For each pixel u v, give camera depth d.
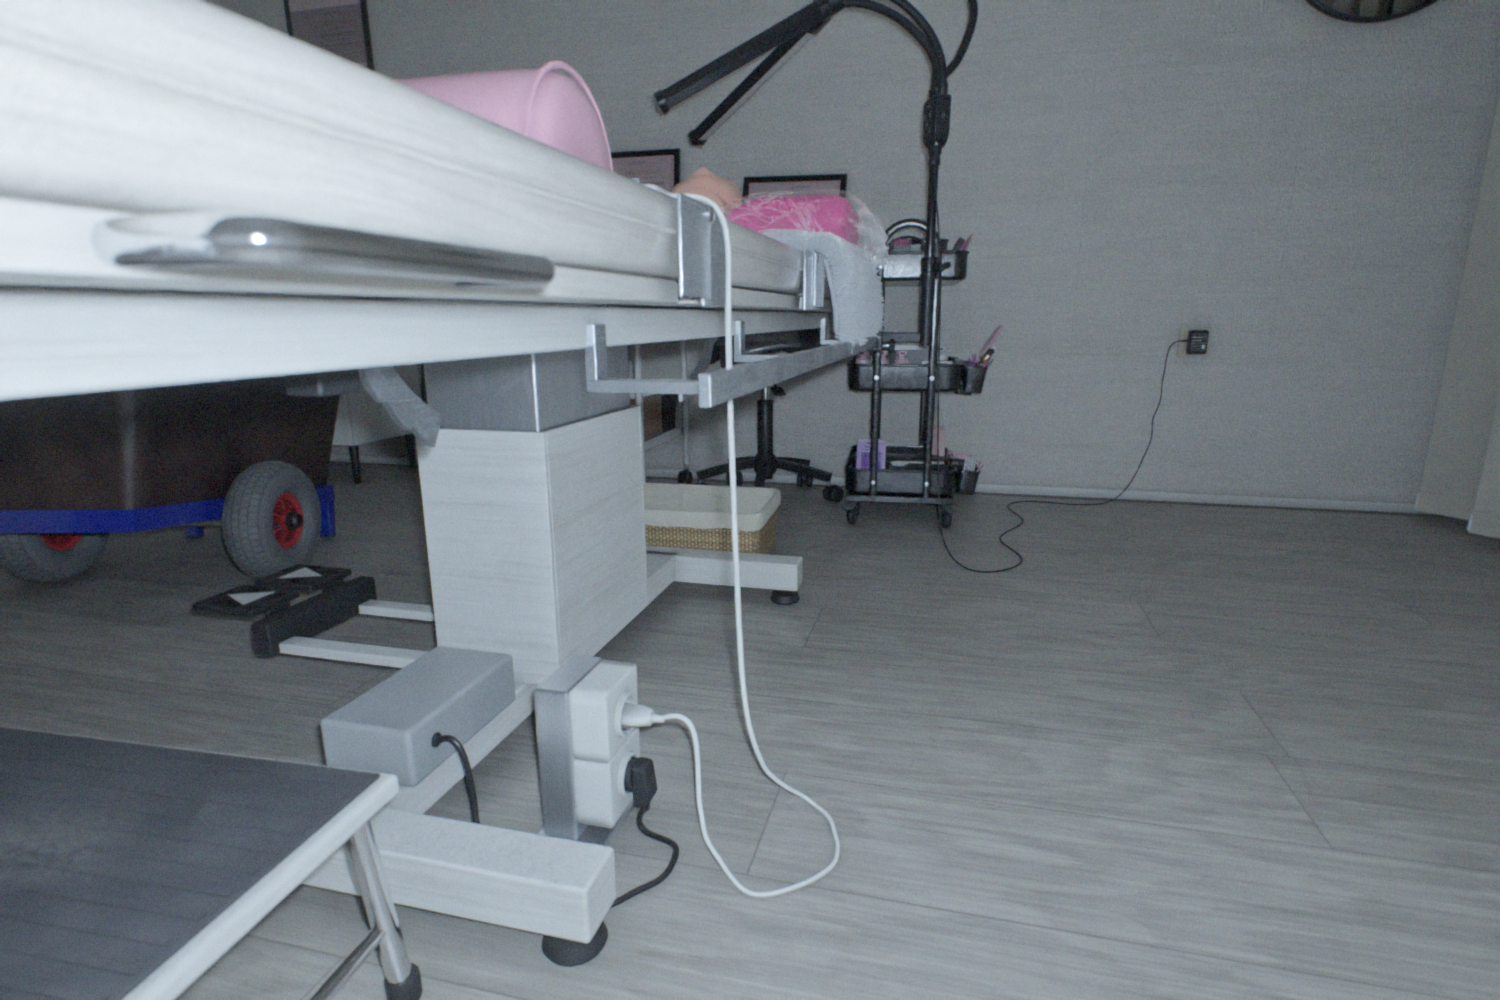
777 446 2.677
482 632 1.038
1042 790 0.944
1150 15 2.137
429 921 0.744
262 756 1.026
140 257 0.213
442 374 0.978
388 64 2.717
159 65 0.218
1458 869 0.806
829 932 0.728
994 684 1.216
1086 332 2.355
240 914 0.473
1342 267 2.157
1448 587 1.636
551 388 0.986
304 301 0.376
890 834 0.865
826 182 2.431
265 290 0.330
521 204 0.402
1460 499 2.061
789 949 0.709
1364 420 2.226
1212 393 2.307
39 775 0.607
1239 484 2.345
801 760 1.010
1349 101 2.070
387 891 0.630
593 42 2.525
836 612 1.515
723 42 2.427
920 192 2.383
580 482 1.052
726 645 1.365
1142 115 2.194
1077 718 1.112
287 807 0.566
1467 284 2.004
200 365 0.326
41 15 0.189
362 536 2.061
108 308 0.289
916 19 1.582
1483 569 1.750
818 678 1.239
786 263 0.999
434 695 0.868
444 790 0.879
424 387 2.618
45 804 0.572
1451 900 0.764
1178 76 2.152
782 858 0.828
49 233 0.204
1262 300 2.222
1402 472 2.232
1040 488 2.480
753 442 2.696
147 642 1.391
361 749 0.811
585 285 0.498
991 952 0.704
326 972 0.686
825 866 0.815
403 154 0.311
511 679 0.975
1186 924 0.735
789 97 2.415
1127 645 1.357
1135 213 2.252
